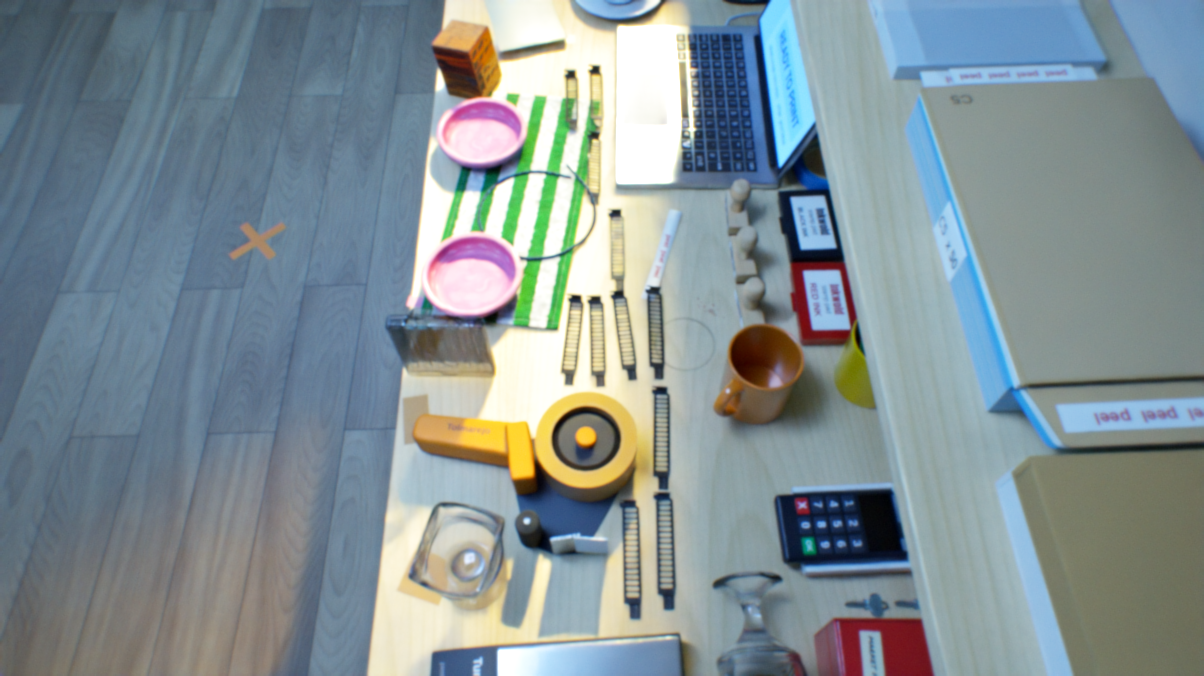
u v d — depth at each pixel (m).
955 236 0.524
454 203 1.105
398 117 2.431
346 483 1.846
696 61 1.229
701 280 1.042
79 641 1.677
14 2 2.721
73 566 1.756
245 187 2.298
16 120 2.441
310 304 2.094
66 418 1.936
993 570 0.440
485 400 0.958
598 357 0.983
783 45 1.150
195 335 2.050
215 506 1.822
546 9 1.315
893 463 0.481
